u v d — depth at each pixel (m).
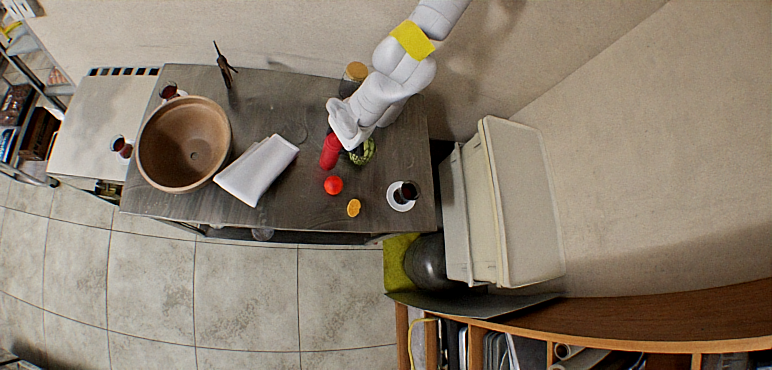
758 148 0.302
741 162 0.359
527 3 0.697
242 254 1.425
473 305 1.097
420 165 0.944
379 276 1.687
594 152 0.917
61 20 0.406
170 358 1.033
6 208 0.662
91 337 0.822
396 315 1.555
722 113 0.414
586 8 0.668
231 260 1.388
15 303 0.532
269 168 0.662
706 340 0.208
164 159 0.601
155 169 0.554
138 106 0.722
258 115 0.788
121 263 1.085
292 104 0.843
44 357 0.547
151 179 0.504
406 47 0.370
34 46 0.433
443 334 1.202
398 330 1.504
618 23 0.692
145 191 0.584
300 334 1.392
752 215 0.314
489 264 1.009
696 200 0.506
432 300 1.393
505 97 1.233
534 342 0.718
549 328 0.601
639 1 0.571
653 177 0.666
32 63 0.936
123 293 1.034
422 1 0.361
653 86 0.654
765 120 0.272
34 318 0.605
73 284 0.870
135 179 0.579
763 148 0.285
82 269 0.936
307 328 1.420
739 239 0.347
